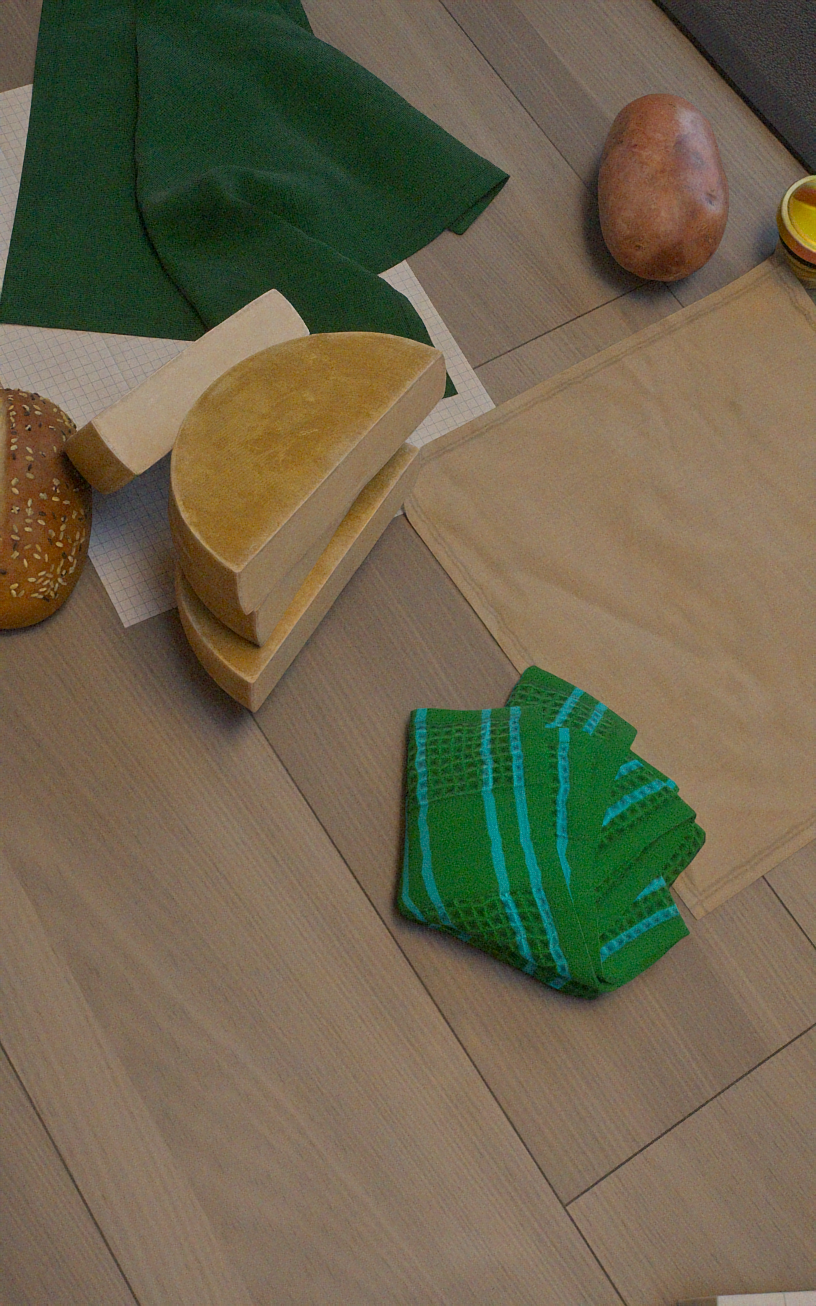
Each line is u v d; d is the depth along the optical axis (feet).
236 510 1.895
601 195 2.519
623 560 2.376
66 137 2.553
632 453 2.457
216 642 2.025
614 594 2.350
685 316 2.581
